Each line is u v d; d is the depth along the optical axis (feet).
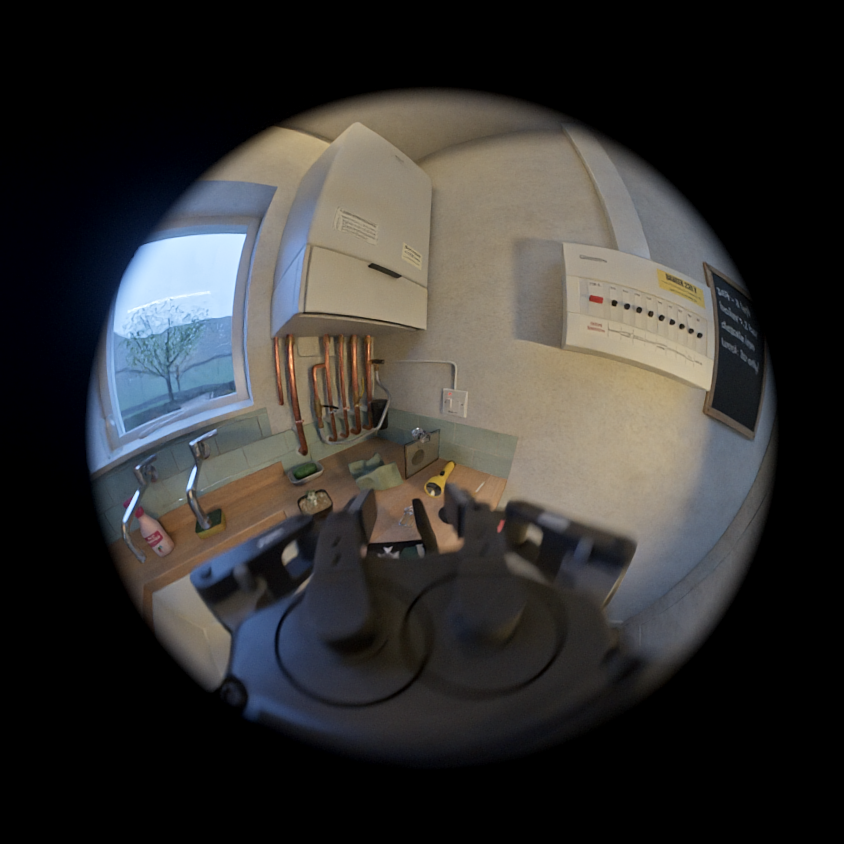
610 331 0.762
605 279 0.630
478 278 1.376
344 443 1.968
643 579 0.940
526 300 1.239
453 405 1.946
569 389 1.294
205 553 0.526
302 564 0.179
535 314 1.246
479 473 1.977
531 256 1.035
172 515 0.465
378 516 1.347
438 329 1.789
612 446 1.169
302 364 1.620
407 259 1.234
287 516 1.172
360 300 1.048
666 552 0.758
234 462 1.144
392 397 2.441
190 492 0.423
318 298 0.804
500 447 1.806
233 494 1.118
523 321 1.326
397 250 1.110
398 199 0.819
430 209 1.143
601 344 0.834
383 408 2.200
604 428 1.187
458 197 1.007
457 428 2.021
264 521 1.059
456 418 2.007
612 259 0.520
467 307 1.546
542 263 1.015
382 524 1.274
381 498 1.552
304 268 0.651
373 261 0.997
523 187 0.641
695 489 0.561
